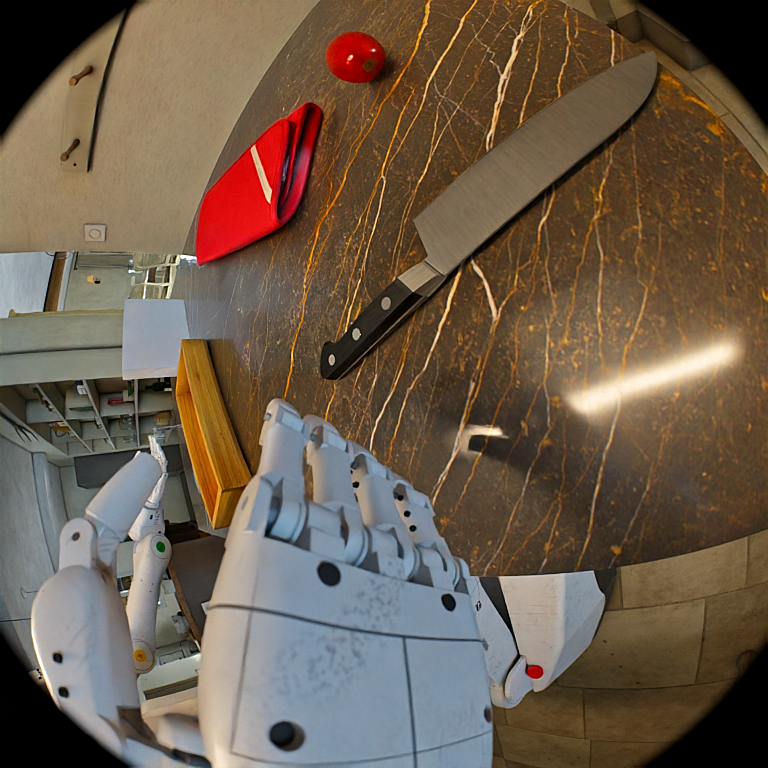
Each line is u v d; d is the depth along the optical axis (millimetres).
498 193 139
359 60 167
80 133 388
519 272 147
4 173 308
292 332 304
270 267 336
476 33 130
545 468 144
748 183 57
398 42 179
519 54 117
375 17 193
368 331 202
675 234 90
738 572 414
